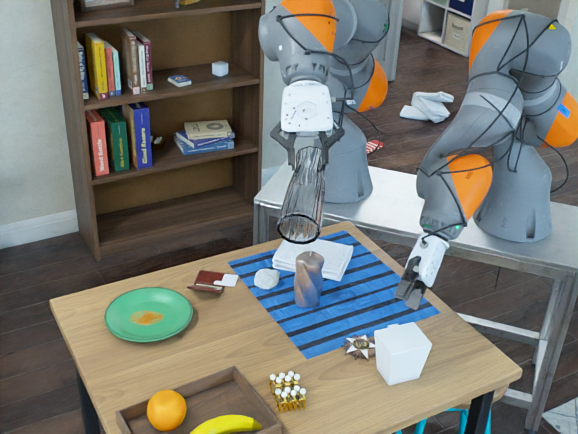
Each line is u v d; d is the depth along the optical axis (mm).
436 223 1655
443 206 1653
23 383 2563
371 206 2371
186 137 3287
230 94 3472
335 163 2342
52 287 3044
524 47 1710
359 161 2363
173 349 1622
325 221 2337
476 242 2208
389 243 3437
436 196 1668
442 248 1676
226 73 3213
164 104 3327
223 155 3281
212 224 3451
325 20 1486
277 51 1511
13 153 3113
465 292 3127
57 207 3330
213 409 1466
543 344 2640
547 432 2462
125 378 1538
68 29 2716
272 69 3549
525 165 2161
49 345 2737
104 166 3053
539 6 5766
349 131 2330
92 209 3079
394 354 1491
